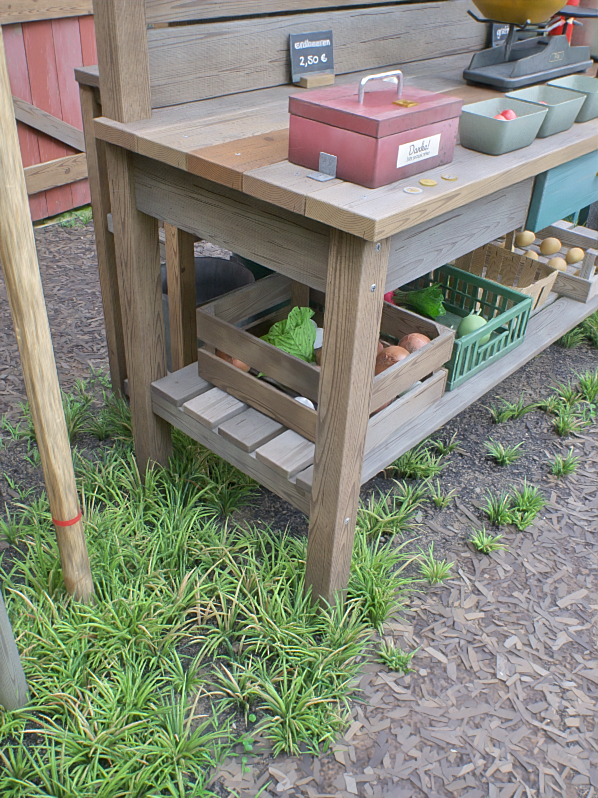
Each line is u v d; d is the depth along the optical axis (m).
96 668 1.340
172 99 1.312
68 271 2.651
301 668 1.333
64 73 2.789
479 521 1.699
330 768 1.208
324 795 1.169
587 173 1.404
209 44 1.320
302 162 1.066
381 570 1.459
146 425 1.571
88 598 1.352
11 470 1.770
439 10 1.768
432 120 1.038
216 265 2.006
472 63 1.582
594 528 1.704
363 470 1.317
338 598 1.397
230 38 1.348
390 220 0.939
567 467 1.859
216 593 1.467
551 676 1.371
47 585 1.381
